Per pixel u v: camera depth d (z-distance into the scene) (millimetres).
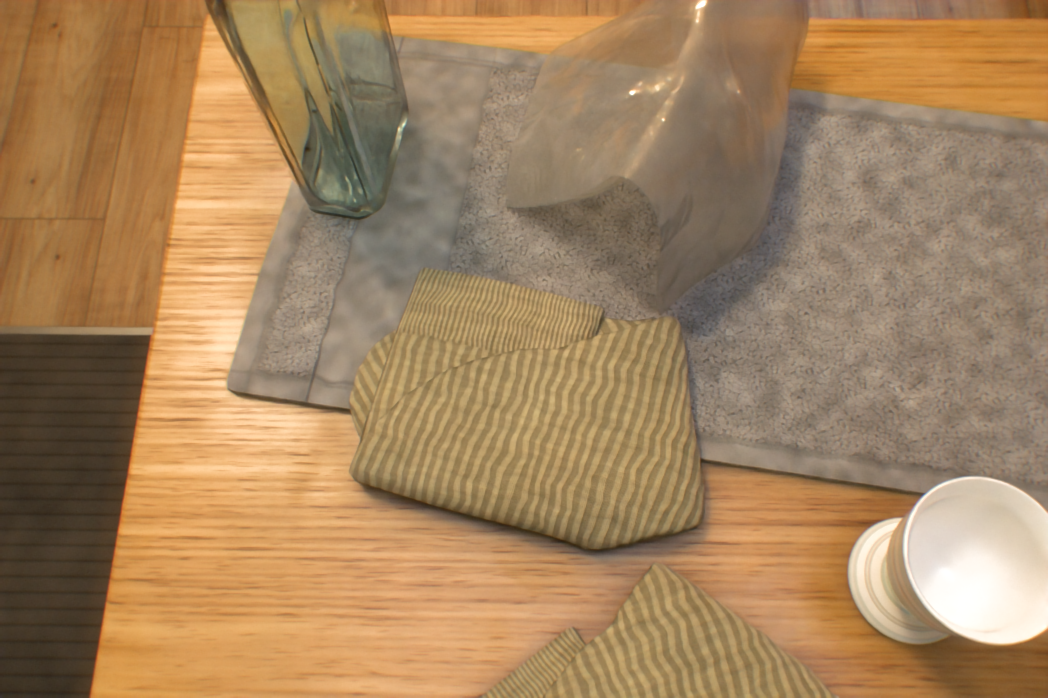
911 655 332
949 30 427
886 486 350
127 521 350
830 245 385
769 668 316
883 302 376
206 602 340
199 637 336
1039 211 390
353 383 365
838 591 340
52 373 1276
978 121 405
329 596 340
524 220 389
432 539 347
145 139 1410
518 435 342
